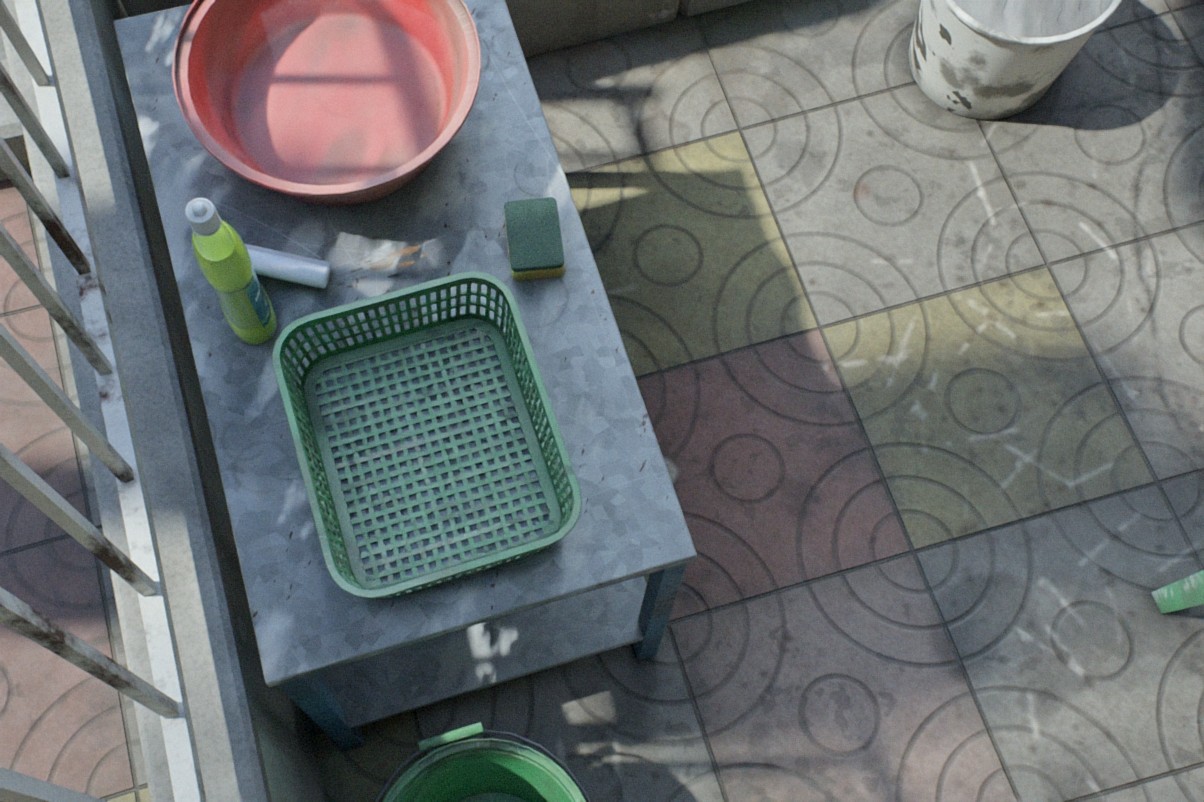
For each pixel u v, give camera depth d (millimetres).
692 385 2255
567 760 2032
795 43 2504
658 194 2387
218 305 1657
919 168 2411
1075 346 2289
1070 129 2442
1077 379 2268
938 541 2163
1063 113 2454
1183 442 2230
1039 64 2276
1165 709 2075
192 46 1667
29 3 1792
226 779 1533
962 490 2195
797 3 2536
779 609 2119
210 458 1803
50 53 1788
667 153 2417
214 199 1710
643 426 1607
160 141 1739
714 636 2102
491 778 1936
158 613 1504
